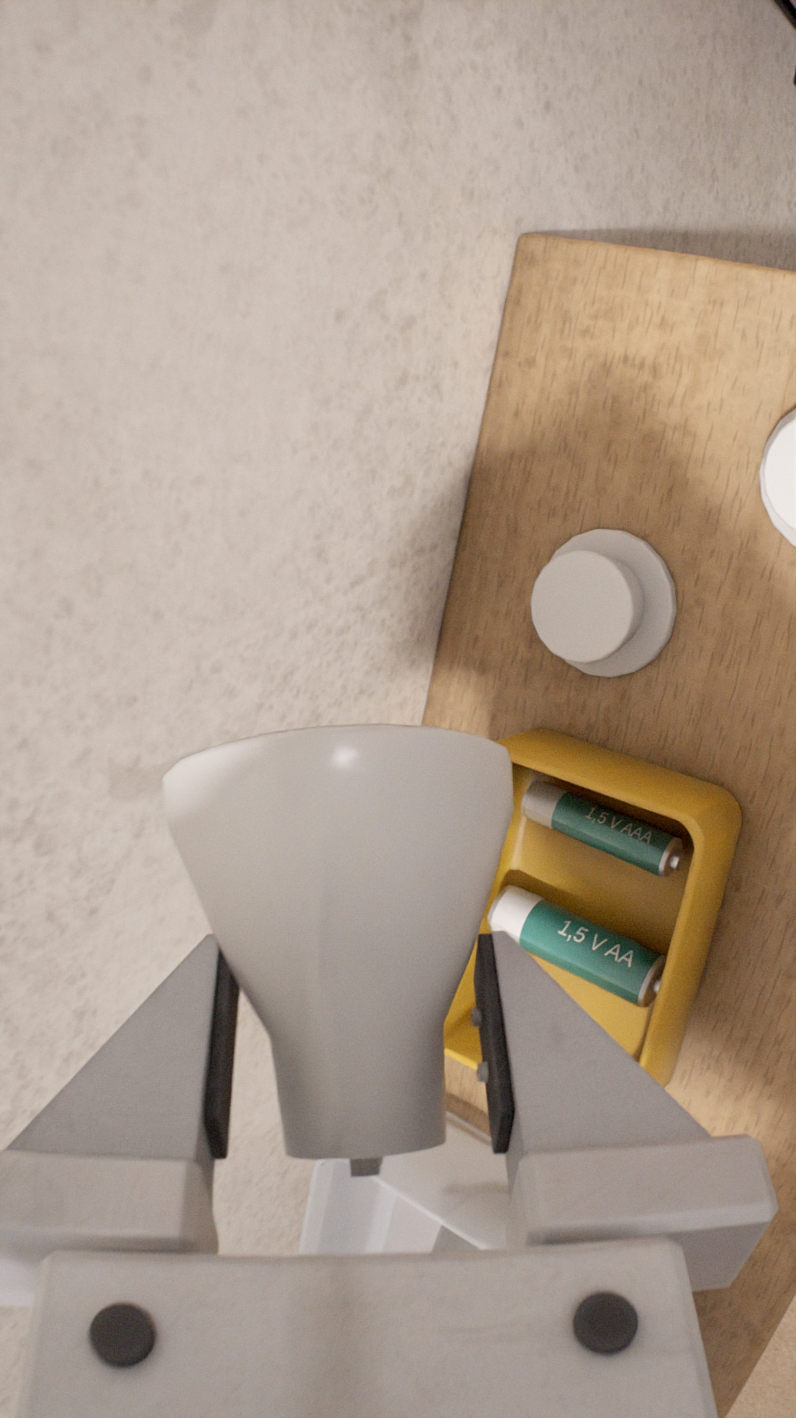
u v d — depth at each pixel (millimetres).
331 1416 83
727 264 240
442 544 293
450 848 135
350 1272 94
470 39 231
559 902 290
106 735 215
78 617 199
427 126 230
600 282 259
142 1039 131
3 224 158
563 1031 135
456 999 297
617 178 304
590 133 285
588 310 262
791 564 243
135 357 190
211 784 133
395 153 225
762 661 250
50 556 189
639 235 326
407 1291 93
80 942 227
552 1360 88
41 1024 224
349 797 129
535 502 279
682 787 252
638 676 270
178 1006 136
